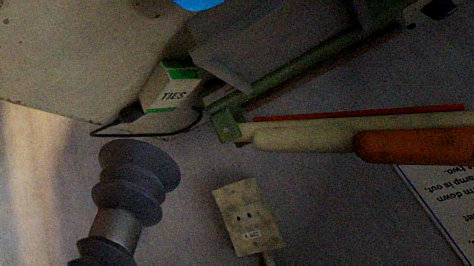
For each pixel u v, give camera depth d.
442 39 0.368
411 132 0.279
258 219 0.470
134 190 0.076
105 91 0.463
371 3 0.326
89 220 0.799
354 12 0.293
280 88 0.410
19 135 1.083
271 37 0.334
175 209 0.624
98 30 0.353
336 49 0.356
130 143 0.085
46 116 1.076
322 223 0.425
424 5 0.303
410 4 0.300
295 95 0.503
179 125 0.609
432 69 0.370
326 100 0.464
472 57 0.341
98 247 0.069
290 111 0.503
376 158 0.298
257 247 0.459
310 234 0.433
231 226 0.499
